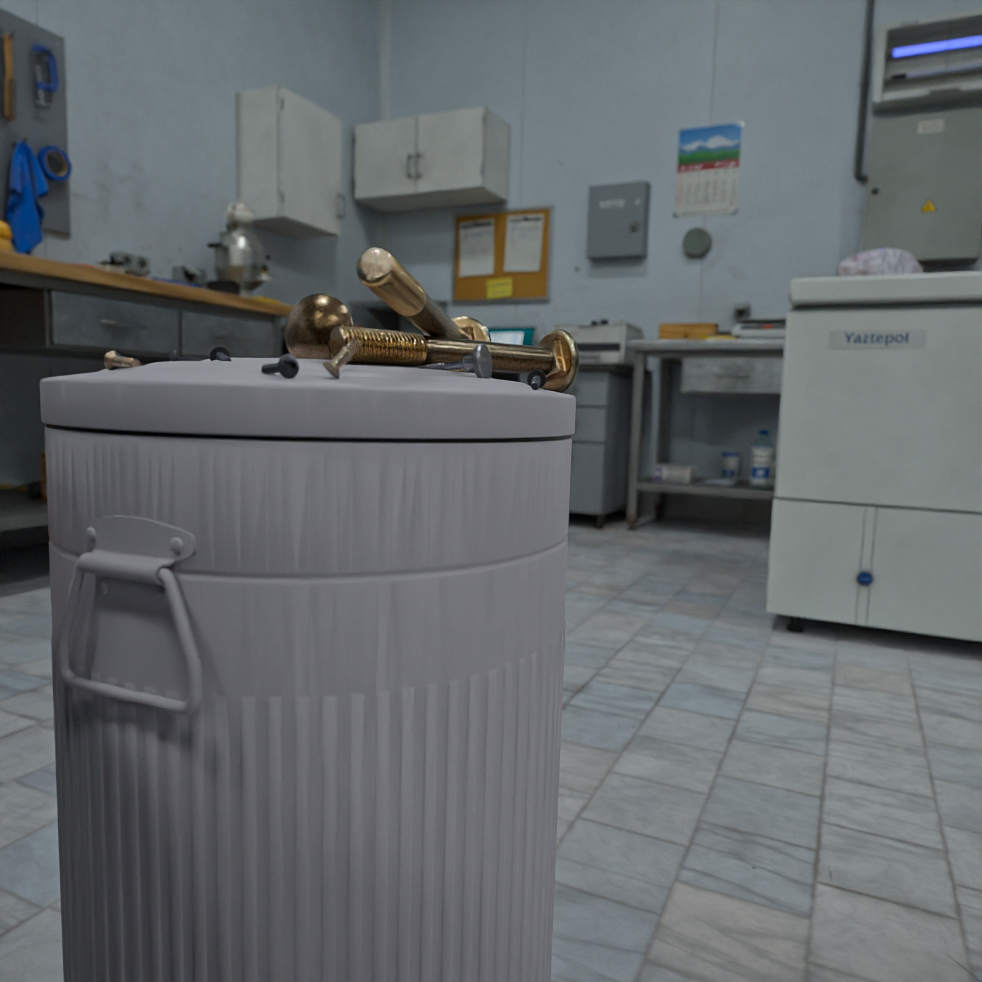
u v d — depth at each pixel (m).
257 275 3.296
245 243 3.243
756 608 2.186
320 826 0.360
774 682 1.593
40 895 0.853
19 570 2.380
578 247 4.084
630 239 3.870
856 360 1.813
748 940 0.815
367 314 4.532
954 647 1.872
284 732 0.352
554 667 0.453
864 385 1.811
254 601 0.344
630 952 0.791
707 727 1.357
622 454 3.688
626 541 3.214
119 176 2.980
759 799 1.111
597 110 3.974
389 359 0.420
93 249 2.904
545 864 0.465
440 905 0.389
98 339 2.203
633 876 0.920
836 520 1.863
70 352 2.353
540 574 0.421
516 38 4.126
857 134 3.460
